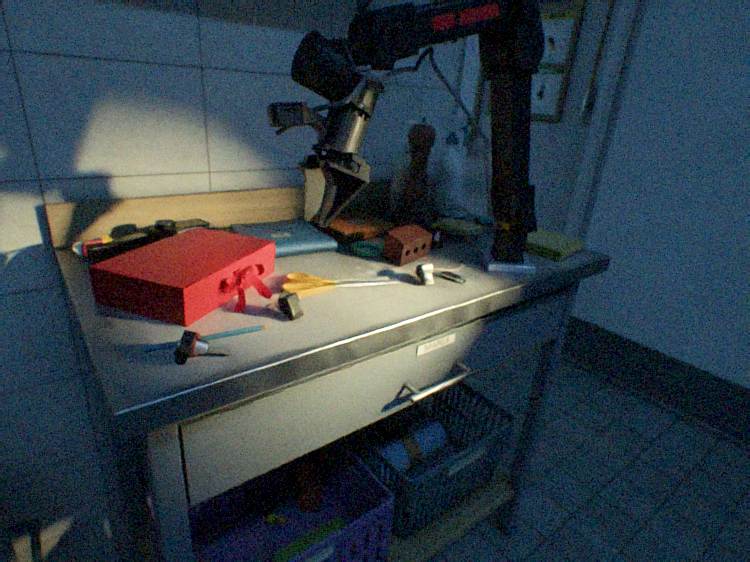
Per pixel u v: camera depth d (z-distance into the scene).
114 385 0.474
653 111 1.785
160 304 0.596
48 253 0.838
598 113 1.992
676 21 1.671
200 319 0.616
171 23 0.829
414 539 1.119
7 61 0.714
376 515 0.955
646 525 1.411
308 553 0.856
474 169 2.955
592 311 2.141
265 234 0.892
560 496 1.494
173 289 0.578
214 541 1.075
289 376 0.552
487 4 0.629
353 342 0.599
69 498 1.029
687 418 1.922
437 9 0.591
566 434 1.779
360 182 0.573
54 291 0.866
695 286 1.793
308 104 1.046
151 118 0.863
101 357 0.519
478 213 2.997
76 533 1.069
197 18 0.851
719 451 1.745
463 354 0.853
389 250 0.863
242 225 0.939
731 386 1.765
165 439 0.524
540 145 2.555
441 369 0.825
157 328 0.587
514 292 0.805
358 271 0.819
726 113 1.612
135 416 0.448
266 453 0.632
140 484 1.128
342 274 0.801
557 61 2.366
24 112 0.748
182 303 0.581
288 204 1.080
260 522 1.129
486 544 1.315
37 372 0.897
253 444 0.611
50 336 0.889
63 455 0.986
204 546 1.062
